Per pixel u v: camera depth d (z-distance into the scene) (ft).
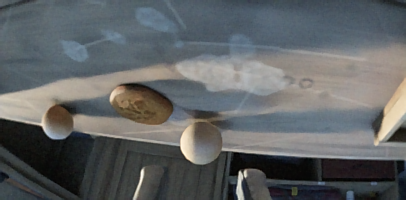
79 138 7.784
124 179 7.182
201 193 6.681
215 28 0.377
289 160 5.939
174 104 0.568
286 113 0.525
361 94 0.430
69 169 7.224
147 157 7.490
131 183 7.098
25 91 0.647
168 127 0.662
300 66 0.408
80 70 0.517
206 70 0.457
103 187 6.915
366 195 5.503
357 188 5.093
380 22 0.296
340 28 0.326
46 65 0.523
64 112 0.650
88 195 6.730
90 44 0.445
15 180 4.239
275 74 0.434
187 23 0.377
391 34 0.305
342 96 0.446
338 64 0.384
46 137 7.167
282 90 0.467
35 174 4.635
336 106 0.475
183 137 0.570
